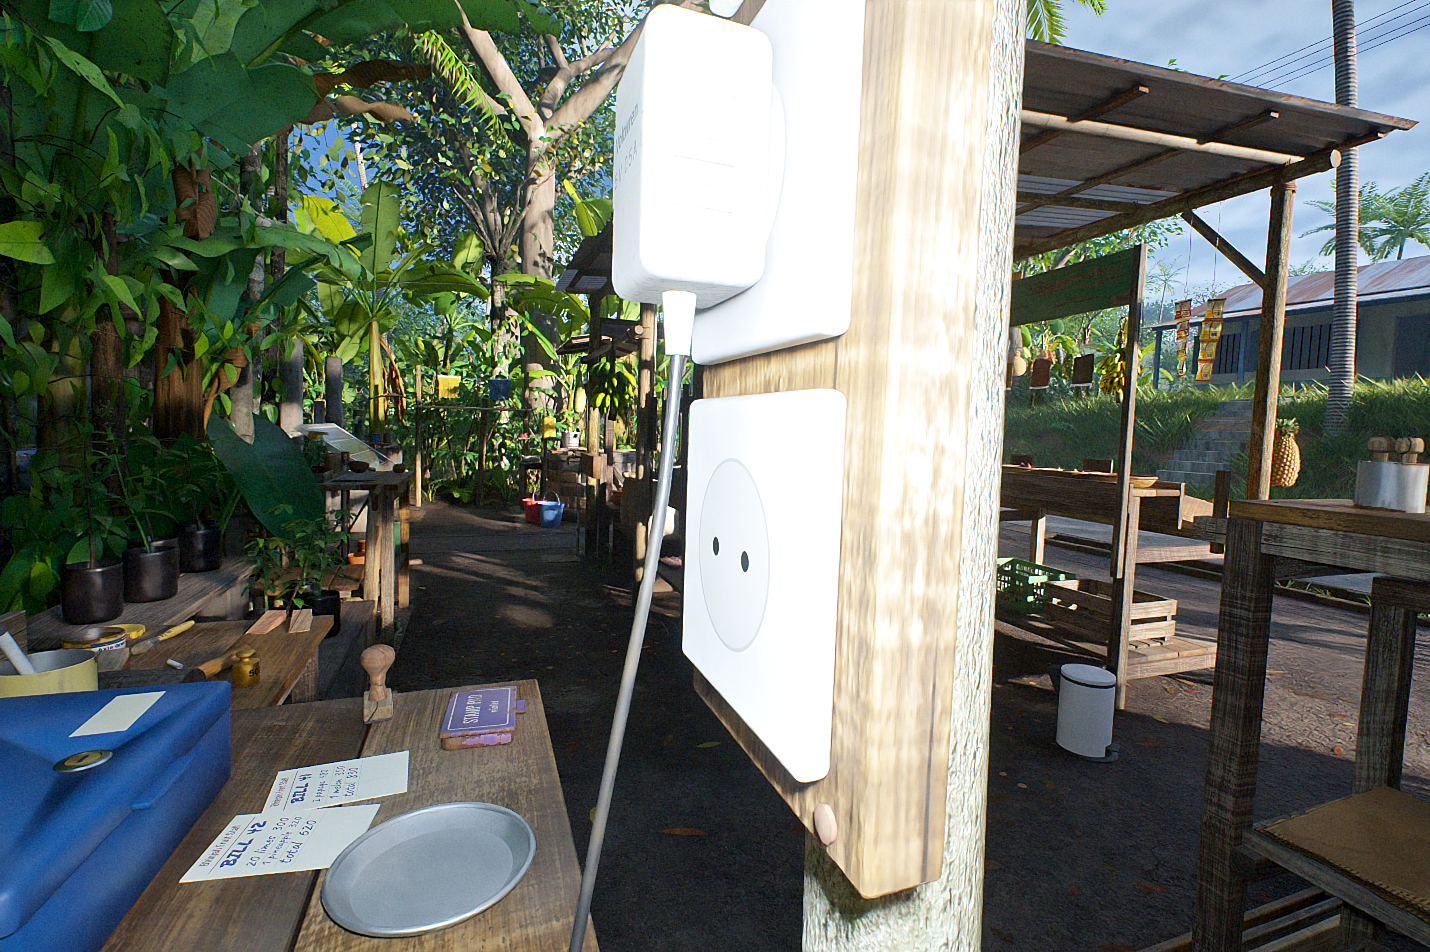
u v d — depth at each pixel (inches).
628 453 281.96
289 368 173.67
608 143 867.66
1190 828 72.32
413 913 15.63
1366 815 42.92
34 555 66.53
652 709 97.80
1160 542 262.70
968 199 4.90
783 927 55.83
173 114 80.81
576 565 194.80
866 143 5.10
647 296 6.50
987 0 4.83
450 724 24.12
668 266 5.56
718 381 8.17
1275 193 111.47
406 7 110.11
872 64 5.03
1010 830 70.78
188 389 112.83
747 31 5.63
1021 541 270.08
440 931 15.32
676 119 5.44
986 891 61.13
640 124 5.53
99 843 14.21
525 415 325.88
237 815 19.28
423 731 25.05
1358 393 452.32
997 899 60.13
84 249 66.99
